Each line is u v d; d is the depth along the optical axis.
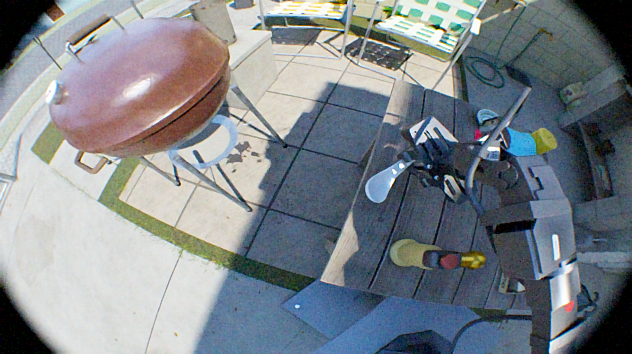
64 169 1.030
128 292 0.773
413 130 0.225
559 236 0.095
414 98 0.460
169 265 0.850
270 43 0.964
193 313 0.765
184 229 0.922
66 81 0.208
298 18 1.661
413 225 0.351
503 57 1.521
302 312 0.781
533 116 1.264
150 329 0.703
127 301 0.752
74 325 0.626
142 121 0.289
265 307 0.798
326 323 0.761
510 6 0.948
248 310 0.788
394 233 0.346
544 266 0.086
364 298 0.759
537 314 0.090
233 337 0.729
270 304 0.804
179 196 0.985
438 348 0.336
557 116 1.301
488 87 1.350
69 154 1.077
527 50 1.282
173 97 0.300
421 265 0.240
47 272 0.739
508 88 1.374
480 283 0.305
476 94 1.301
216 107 0.427
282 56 1.390
